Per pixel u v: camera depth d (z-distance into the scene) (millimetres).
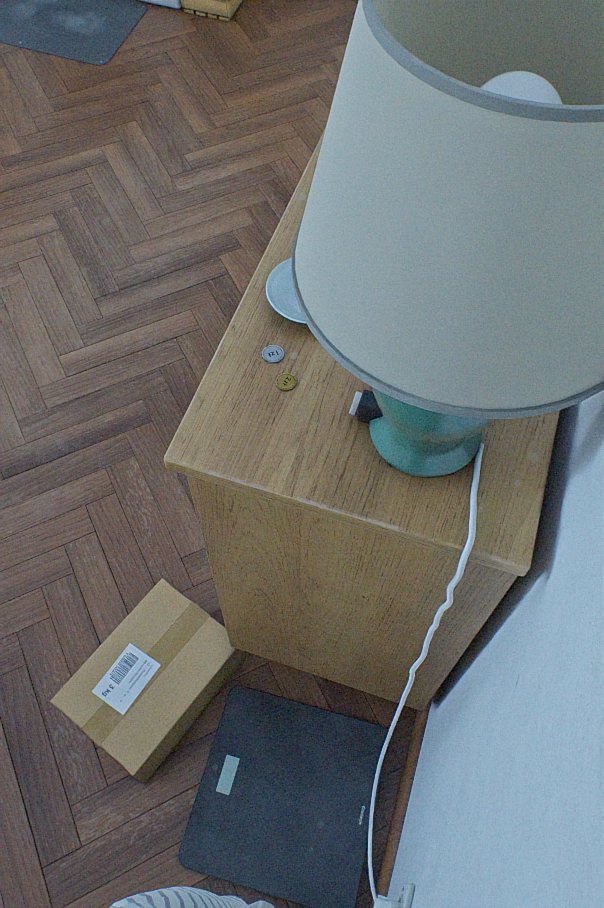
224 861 1234
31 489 1603
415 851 1030
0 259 1939
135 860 1255
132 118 2232
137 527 1560
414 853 1034
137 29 2458
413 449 693
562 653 562
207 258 1952
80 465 1634
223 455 725
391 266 423
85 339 1810
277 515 784
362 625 992
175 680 1294
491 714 767
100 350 1794
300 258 516
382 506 699
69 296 1879
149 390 1737
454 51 518
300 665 1269
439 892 779
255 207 2050
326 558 839
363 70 383
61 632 1447
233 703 1359
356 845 1247
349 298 462
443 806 903
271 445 731
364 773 1303
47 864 1251
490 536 685
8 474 1620
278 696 1367
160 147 2169
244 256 1956
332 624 1029
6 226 1999
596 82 511
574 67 512
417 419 618
